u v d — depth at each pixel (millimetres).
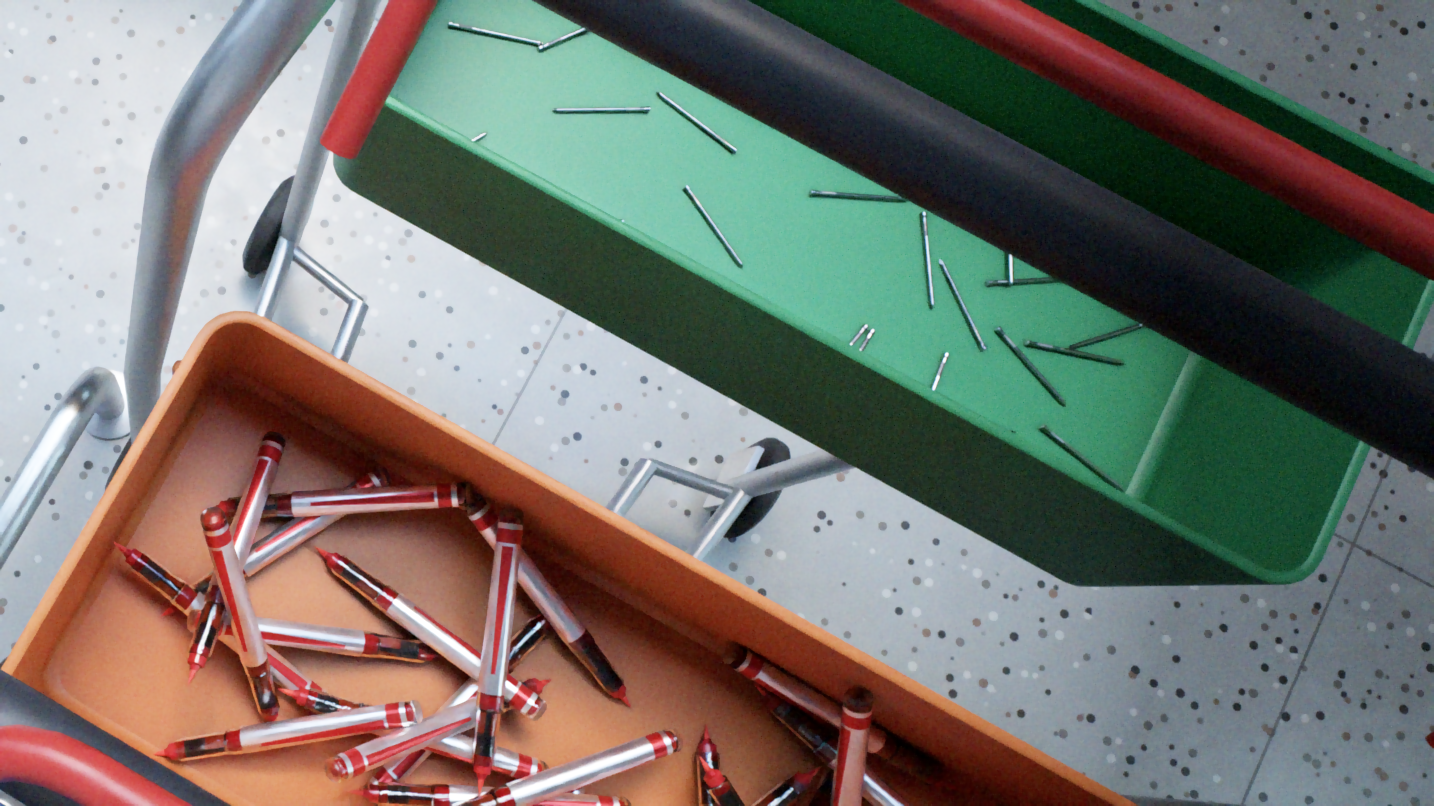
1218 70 530
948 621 1384
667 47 395
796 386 566
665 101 646
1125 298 387
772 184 640
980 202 386
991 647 1380
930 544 1397
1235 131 334
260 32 416
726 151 642
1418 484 1411
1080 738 1366
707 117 645
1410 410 373
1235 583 515
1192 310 380
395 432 558
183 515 612
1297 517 516
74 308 1432
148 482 607
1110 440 621
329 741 596
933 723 520
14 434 1409
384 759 550
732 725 598
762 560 1393
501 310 1435
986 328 629
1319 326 375
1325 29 1493
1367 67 1486
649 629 605
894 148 386
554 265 586
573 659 603
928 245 633
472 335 1430
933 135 383
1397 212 331
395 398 506
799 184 640
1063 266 389
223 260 1441
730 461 1354
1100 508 515
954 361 626
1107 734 1367
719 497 1280
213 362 580
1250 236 609
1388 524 1404
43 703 363
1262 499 539
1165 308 383
